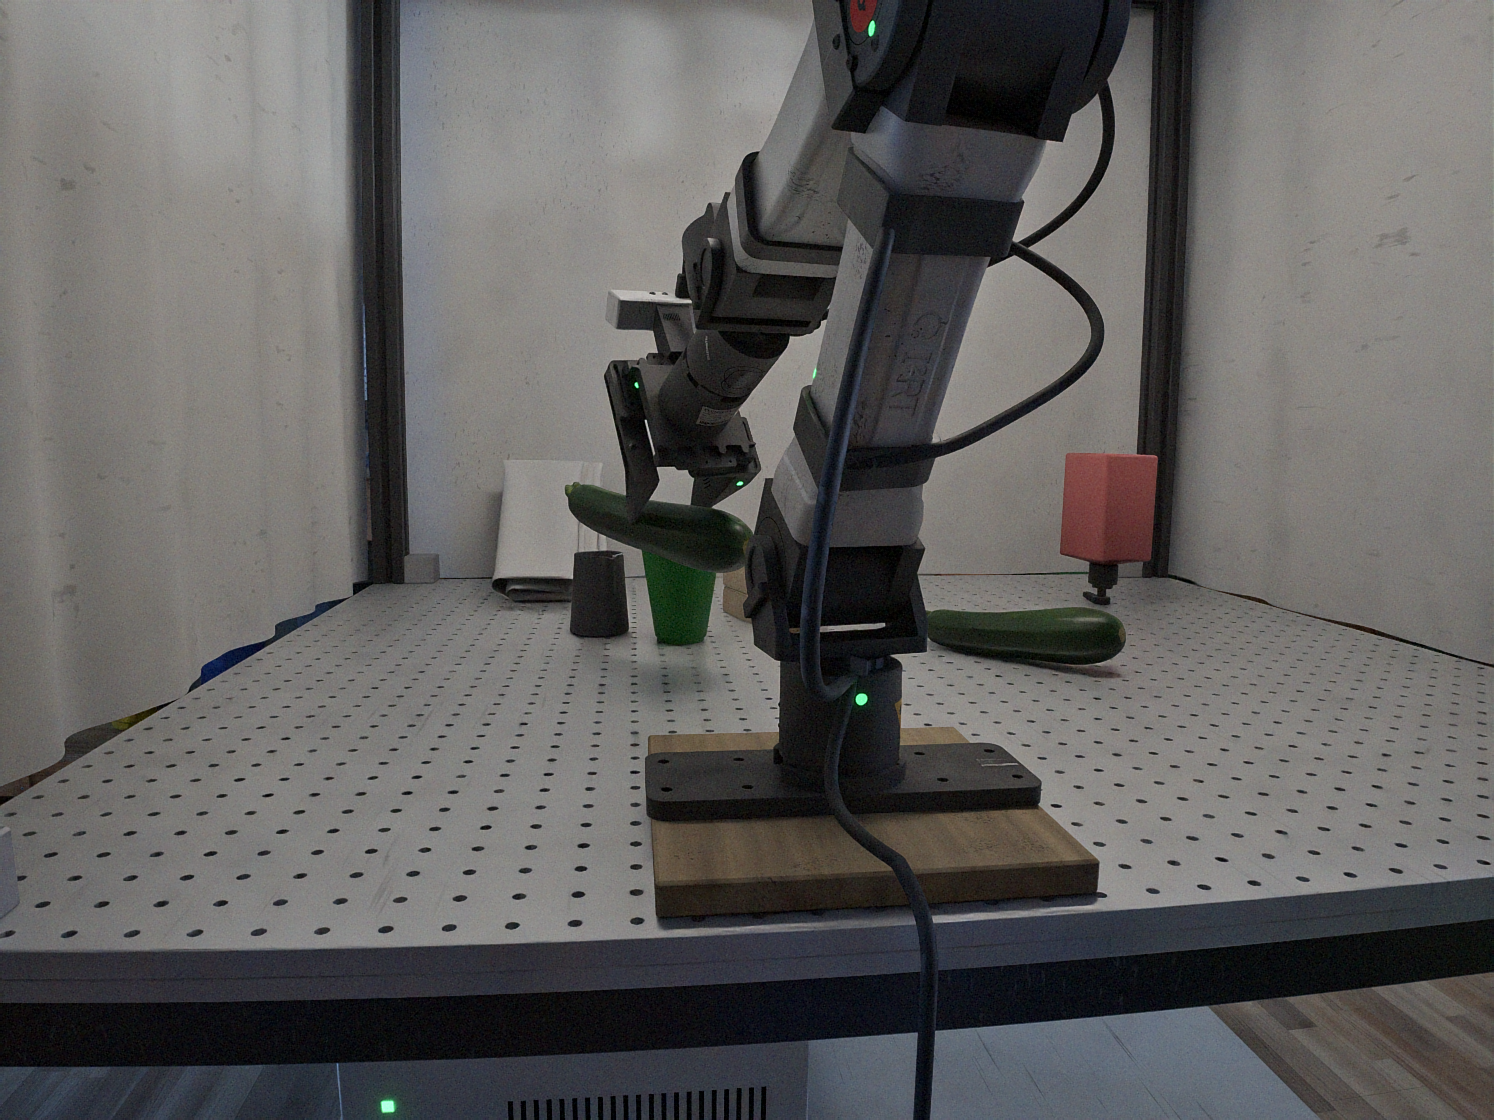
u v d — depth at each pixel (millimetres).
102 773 534
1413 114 916
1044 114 337
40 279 560
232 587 849
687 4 1245
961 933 388
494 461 1287
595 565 921
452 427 1269
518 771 556
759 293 553
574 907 396
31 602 529
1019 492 1370
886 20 311
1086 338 1368
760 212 504
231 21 804
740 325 597
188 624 731
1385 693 735
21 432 521
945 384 409
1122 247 1351
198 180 772
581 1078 718
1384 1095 1355
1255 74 1154
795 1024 397
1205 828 479
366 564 1263
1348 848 452
